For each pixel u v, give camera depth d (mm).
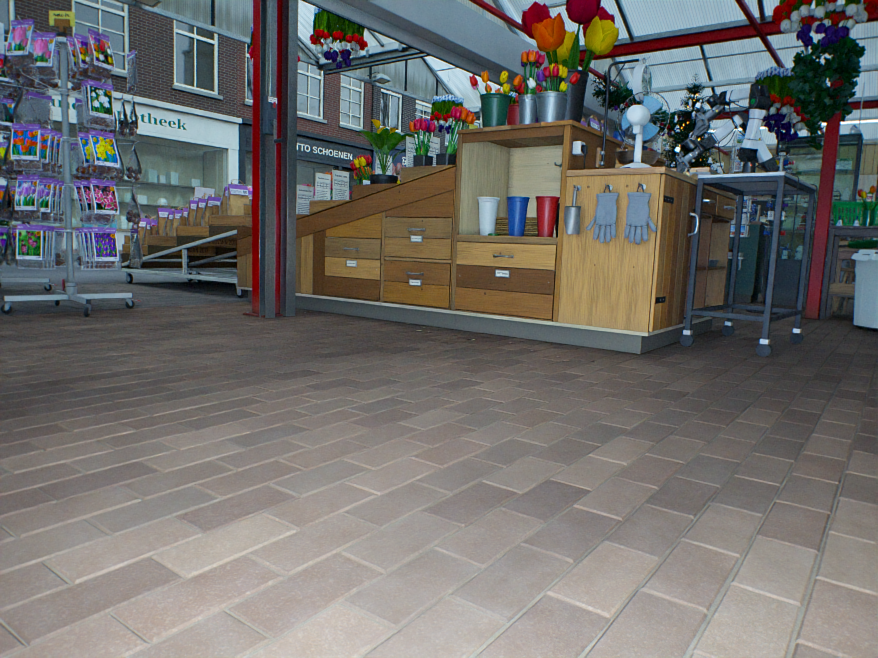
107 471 1314
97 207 3610
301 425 1701
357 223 4111
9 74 3578
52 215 3651
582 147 3221
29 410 1734
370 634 803
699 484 1374
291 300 4111
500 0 5840
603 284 3150
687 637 819
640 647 796
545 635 814
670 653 785
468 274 3624
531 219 3686
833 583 975
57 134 3648
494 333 3626
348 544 1042
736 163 6092
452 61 5214
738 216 3893
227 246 6128
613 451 1581
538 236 3447
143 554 978
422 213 3789
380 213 3986
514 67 5677
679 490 1334
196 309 4296
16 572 908
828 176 5197
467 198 3694
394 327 3766
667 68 8017
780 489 1369
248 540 1039
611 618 862
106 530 1055
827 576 989
